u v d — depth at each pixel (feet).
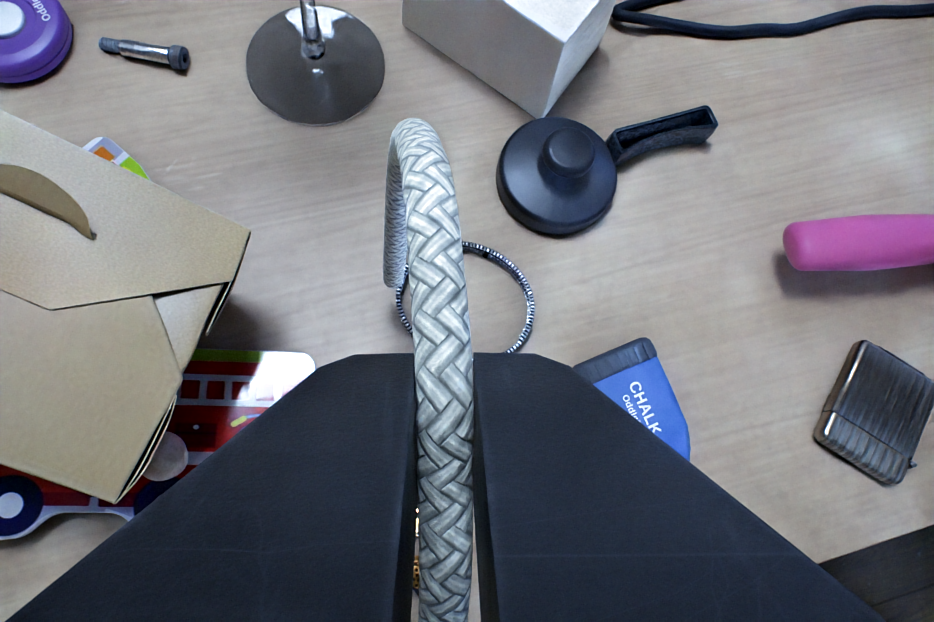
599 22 1.128
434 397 0.344
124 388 0.775
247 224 1.092
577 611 0.204
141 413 0.776
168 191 0.830
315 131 1.148
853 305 1.178
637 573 0.219
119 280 0.792
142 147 1.106
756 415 1.106
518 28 1.045
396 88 1.186
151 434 0.776
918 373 1.124
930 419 1.139
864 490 1.094
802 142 1.252
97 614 0.203
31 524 0.904
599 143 1.152
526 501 0.253
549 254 1.138
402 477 0.267
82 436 0.750
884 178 1.252
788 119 1.262
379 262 1.101
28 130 0.785
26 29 1.089
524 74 1.124
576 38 1.054
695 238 1.177
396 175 0.620
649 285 1.144
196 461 0.961
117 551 0.229
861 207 1.231
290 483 0.264
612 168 1.143
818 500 1.081
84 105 1.113
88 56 1.136
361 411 0.316
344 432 0.298
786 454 1.095
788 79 1.285
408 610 0.290
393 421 0.307
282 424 0.305
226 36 1.175
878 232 1.091
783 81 1.283
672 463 0.279
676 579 0.217
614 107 1.226
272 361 1.017
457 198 1.145
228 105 1.142
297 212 1.107
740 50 1.290
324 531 0.237
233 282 0.842
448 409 0.344
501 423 0.306
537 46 1.051
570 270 1.135
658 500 0.256
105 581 0.216
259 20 1.190
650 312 1.132
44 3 1.100
